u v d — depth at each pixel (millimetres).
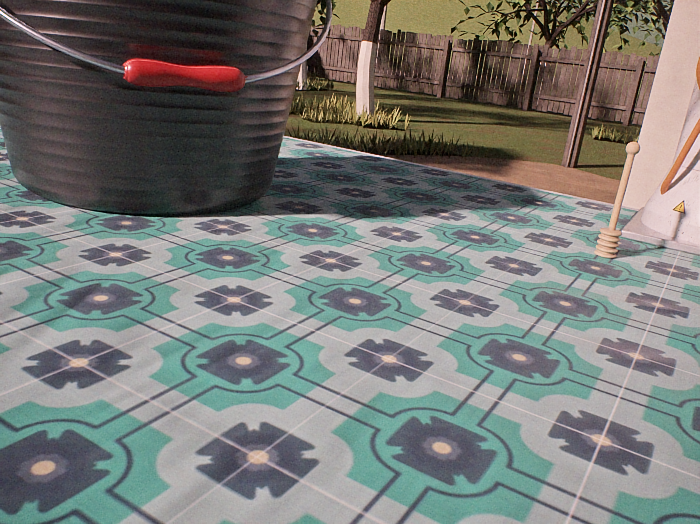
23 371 301
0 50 516
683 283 550
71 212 552
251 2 515
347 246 546
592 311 461
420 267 513
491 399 324
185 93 519
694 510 257
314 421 288
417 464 266
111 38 485
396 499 244
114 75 498
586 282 523
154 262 458
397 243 571
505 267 538
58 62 496
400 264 515
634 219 734
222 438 269
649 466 283
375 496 244
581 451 289
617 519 247
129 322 362
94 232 507
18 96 526
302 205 665
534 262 561
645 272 569
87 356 321
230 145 567
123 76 485
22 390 286
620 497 260
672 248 656
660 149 1478
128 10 477
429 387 329
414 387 327
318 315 401
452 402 317
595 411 324
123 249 477
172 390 300
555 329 421
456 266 526
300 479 249
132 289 408
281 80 588
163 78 487
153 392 296
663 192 689
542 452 284
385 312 417
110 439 260
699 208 651
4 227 495
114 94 505
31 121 531
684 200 664
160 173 545
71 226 515
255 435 273
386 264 511
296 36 584
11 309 362
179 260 468
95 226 522
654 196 709
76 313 366
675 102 1441
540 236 650
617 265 580
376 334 383
